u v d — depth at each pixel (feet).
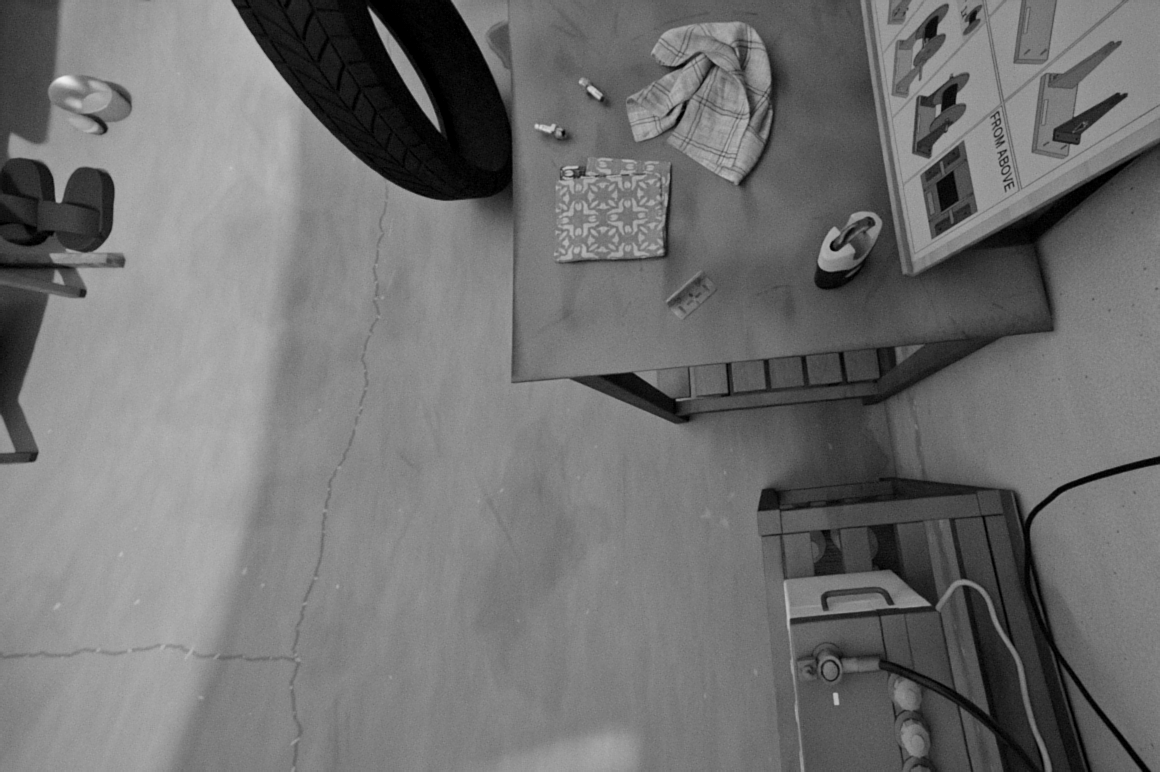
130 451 4.439
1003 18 1.499
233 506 4.316
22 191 4.911
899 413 3.946
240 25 5.410
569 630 4.022
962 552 2.208
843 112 1.999
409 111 3.535
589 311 1.816
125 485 4.377
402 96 3.485
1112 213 1.524
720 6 2.127
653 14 2.123
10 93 5.194
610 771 3.800
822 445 4.335
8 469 4.426
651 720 3.865
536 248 1.880
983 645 2.121
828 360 3.772
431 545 4.201
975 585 2.152
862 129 1.979
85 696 4.045
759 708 3.867
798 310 1.803
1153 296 1.403
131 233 4.894
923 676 1.403
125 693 4.037
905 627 1.576
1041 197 1.361
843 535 2.232
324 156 5.088
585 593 4.084
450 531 4.224
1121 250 1.499
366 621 4.082
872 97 2.012
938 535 3.316
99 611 4.168
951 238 1.628
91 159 5.059
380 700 3.954
